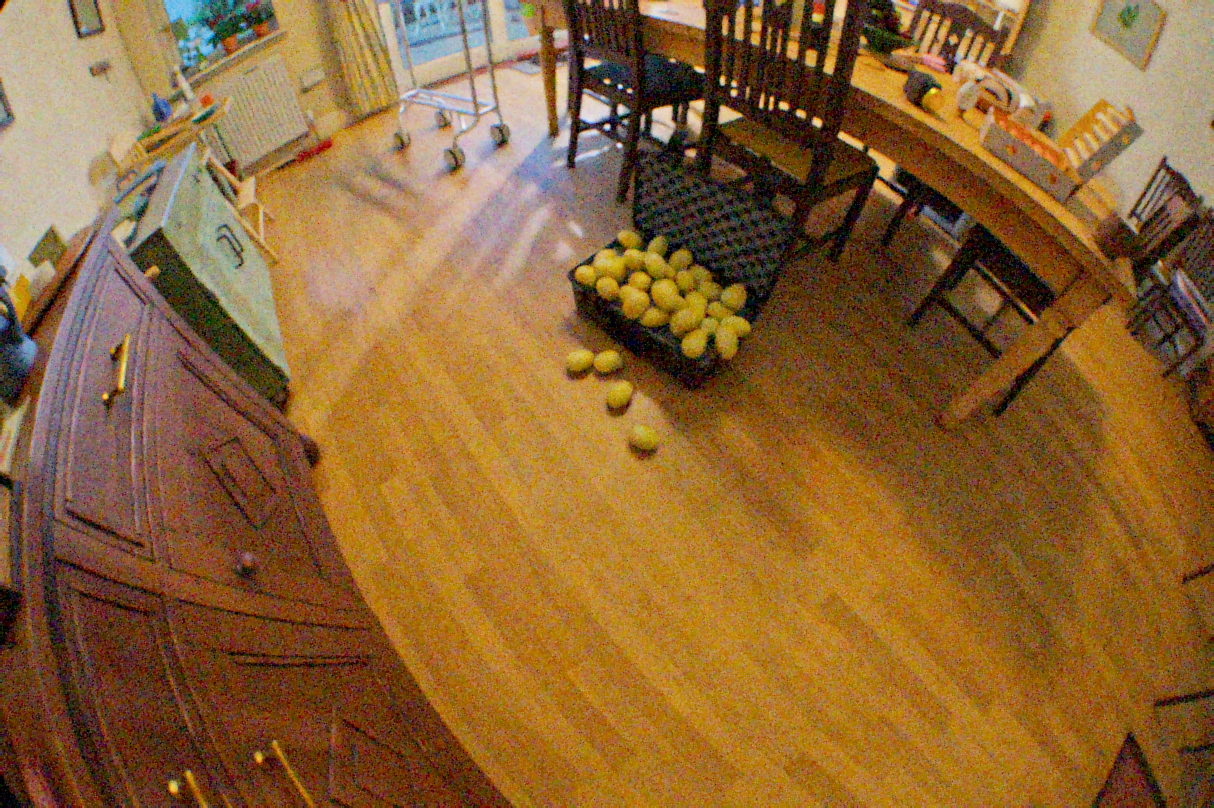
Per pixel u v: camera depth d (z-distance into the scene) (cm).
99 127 57.7
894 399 120.0
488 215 158.5
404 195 168.4
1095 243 51.0
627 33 117.1
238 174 157.6
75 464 18.4
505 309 132.4
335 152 200.0
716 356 107.1
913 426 115.2
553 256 145.7
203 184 82.3
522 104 221.0
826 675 80.2
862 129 84.0
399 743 47.5
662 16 99.5
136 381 34.5
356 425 109.3
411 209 162.1
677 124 207.4
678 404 116.7
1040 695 68.0
